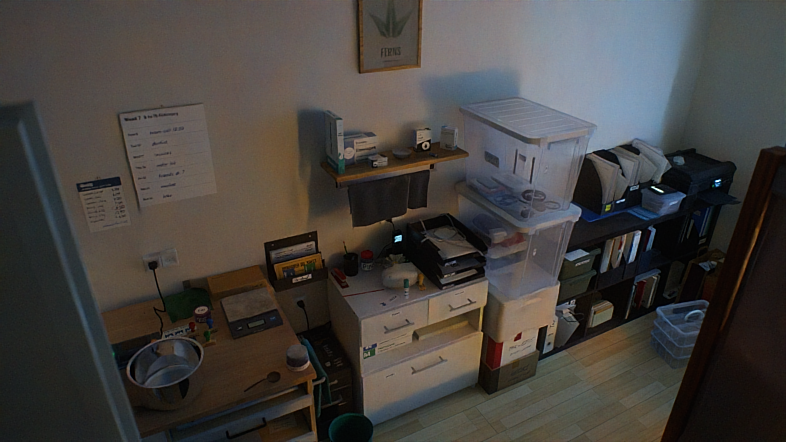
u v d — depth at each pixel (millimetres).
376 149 2370
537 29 2631
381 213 2392
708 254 3456
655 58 3136
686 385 1418
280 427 2026
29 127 520
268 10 1992
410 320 2430
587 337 3267
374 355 2562
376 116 2401
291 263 2411
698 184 3150
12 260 537
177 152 2037
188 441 1724
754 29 3027
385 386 2536
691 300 3385
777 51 2942
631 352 3180
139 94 1899
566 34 2733
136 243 2116
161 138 1988
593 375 3007
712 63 3294
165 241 2170
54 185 552
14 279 546
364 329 2316
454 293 2497
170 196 2094
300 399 1892
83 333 603
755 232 1177
